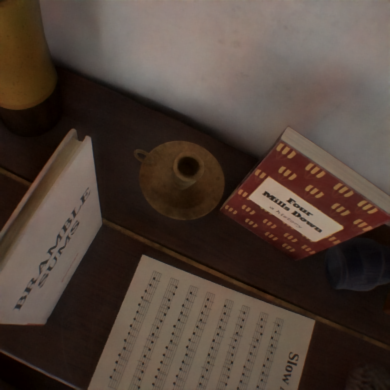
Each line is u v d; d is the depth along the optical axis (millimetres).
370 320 463
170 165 475
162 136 493
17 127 420
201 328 413
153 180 462
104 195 445
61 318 383
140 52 433
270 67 377
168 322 408
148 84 484
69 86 490
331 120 409
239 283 442
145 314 405
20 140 446
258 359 414
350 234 350
